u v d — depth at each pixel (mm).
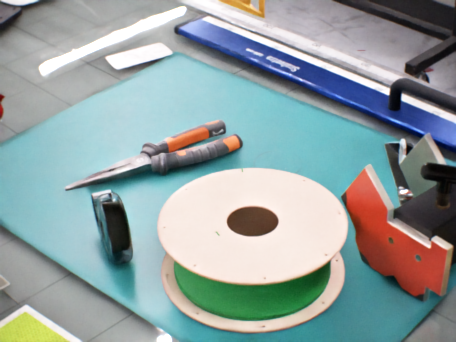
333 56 1417
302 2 3845
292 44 1456
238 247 917
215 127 1202
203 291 920
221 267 892
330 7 3796
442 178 910
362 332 903
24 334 907
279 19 3703
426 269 913
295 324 912
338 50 1435
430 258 902
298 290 913
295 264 893
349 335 900
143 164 1142
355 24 3649
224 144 1165
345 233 933
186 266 894
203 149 1156
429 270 910
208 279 906
